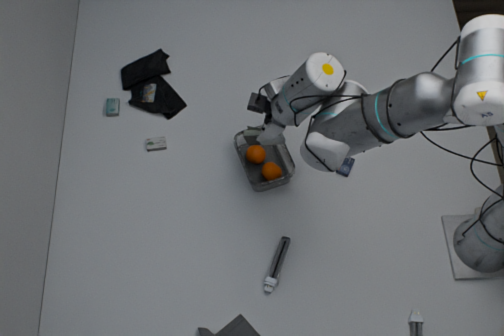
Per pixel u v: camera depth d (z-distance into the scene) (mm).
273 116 1503
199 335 1559
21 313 1453
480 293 1607
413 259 1653
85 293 1613
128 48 2010
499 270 1621
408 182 1765
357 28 2045
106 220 1714
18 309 1435
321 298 1603
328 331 1561
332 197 1744
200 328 1549
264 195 1748
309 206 1731
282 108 1435
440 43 2012
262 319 1577
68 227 1704
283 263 1650
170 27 2052
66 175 1783
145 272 1640
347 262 1650
